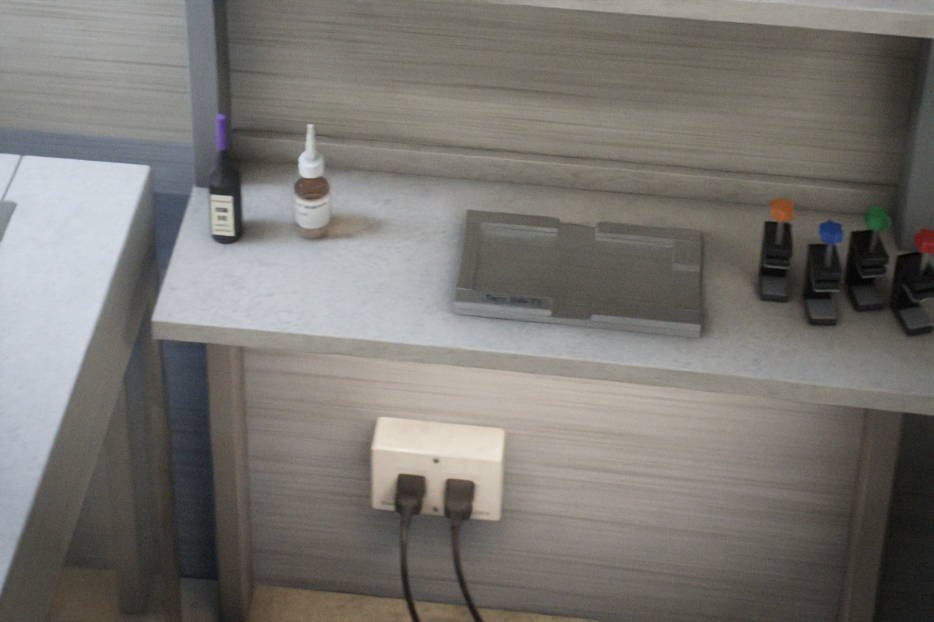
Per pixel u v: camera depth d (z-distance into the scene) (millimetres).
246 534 1904
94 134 1732
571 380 1808
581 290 1576
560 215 1656
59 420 1428
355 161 1695
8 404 1440
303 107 1693
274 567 1966
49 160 1655
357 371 1831
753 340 1544
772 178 1662
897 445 1729
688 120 1656
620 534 1893
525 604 1952
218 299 1572
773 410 1798
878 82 1617
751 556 1887
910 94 1619
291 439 1881
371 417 1857
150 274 1674
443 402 1838
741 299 1580
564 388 1813
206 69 1618
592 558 1912
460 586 1788
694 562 1899
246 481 1884
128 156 1740
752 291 1588
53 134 1737
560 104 1663
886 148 1647
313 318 1556
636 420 1822
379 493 1852
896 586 1883
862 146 1649
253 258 1610
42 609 1412
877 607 1899
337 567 1957
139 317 1644
